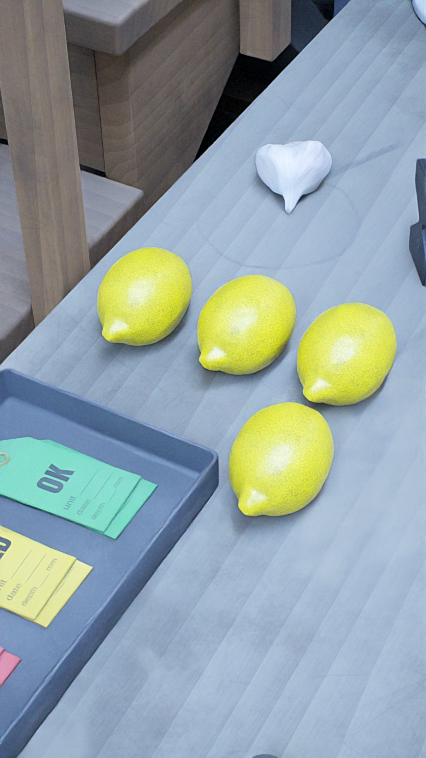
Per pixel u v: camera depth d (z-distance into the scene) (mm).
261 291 1155
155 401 1169
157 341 1200
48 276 1282
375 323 1129
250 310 1143
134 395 1175
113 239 1428
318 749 937
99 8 1314
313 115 1456
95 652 996
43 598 1019
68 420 1148
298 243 1310
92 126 1442
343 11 1601
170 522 1035
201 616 1015
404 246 1304
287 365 1196
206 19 1472
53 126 1177
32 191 1220
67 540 1062
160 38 1399
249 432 1053
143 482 1098
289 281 1273
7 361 1207
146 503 1086
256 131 1439
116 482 1096
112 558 1049
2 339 1304
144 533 1065
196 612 1018
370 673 978
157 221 1338
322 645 995
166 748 940
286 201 1336
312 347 1125
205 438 1139
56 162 1200
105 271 1288
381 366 1124
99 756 937
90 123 1441
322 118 1452
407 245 1305
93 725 954
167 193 1369
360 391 1123
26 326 1334
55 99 1166
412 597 1023
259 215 1341
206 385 1181
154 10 1346
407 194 1359
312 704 962
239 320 1140
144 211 1467
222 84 1556
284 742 941
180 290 1186
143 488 1094
